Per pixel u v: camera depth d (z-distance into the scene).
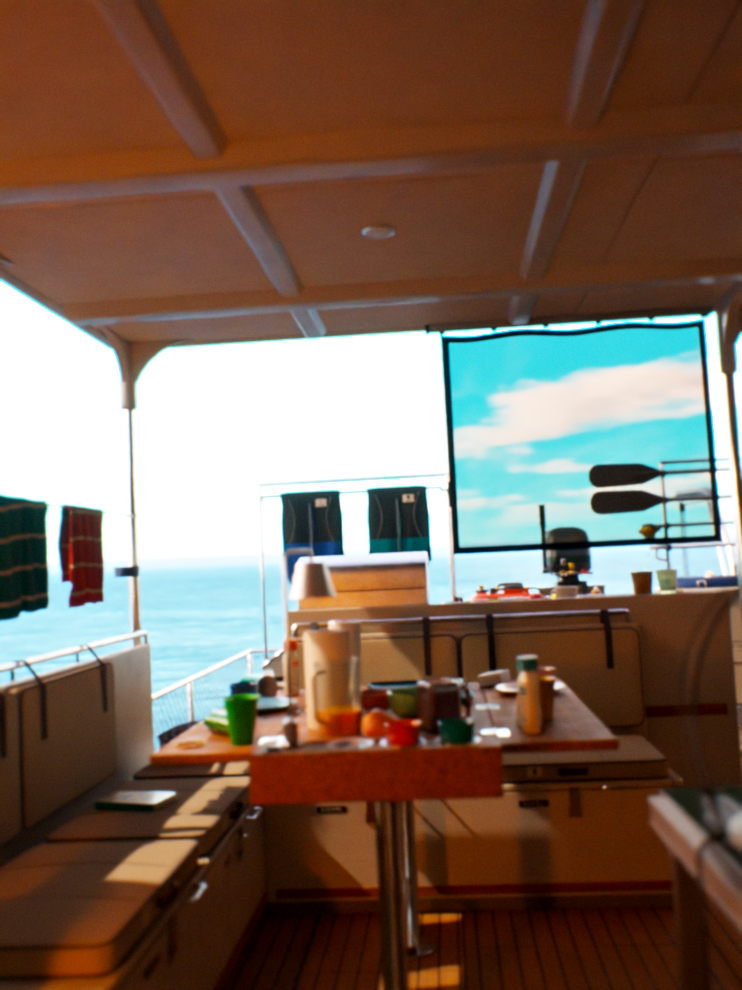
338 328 3.721
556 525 3.649
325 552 5.641
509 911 3.035
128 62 1.709
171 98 1.794
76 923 1.826
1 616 2.597
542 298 3.426
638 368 3.643
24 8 1.532
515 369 3.678
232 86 1.812
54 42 1.634
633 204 2.539
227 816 2.666
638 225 2.701
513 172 2.288
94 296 3.136
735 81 1.887
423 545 5.598
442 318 3.643
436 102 1.915
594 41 1.667
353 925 2.981
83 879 2.071
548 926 2.898
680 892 1.642
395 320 3.639
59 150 2.049
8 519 2.645
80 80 1.763
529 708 2.088
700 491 3.629
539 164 2.244
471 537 3.698
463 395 3.738
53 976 1.737
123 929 1.809
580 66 1.768
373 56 1.729
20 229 2.502
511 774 3.059
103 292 3.097
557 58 1.767
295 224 2.562
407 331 3.770
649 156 2.228
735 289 3.376
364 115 1.956
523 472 3.649
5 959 1.745
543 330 3.701
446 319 3.661
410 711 2.293
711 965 2.575
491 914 3.017
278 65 1.744
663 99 1.948
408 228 2.635
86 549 3.218
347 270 2.988
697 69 1.832
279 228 2.587
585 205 2.525
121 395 3.771
